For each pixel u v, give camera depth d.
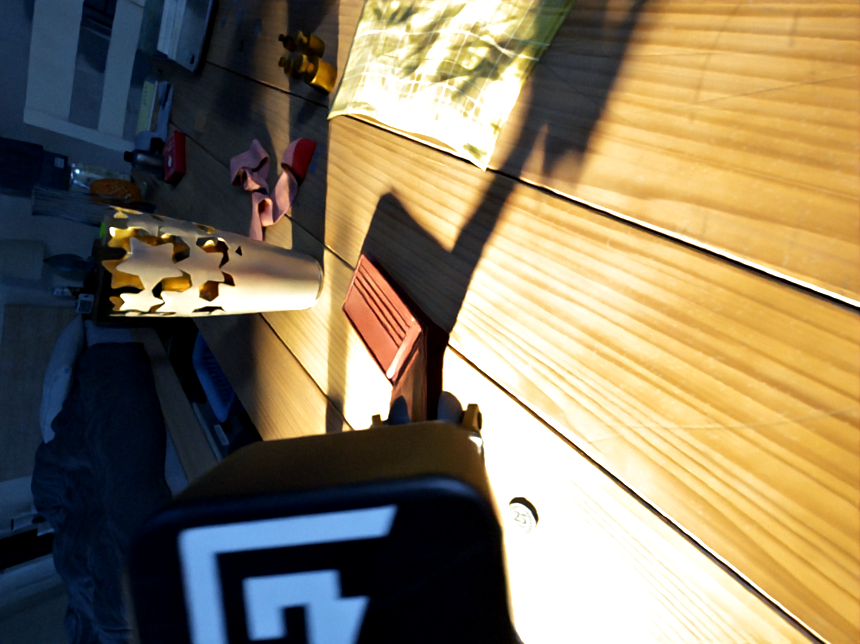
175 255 0.404
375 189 0.402
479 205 0.317
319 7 0.485
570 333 0.265
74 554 1.636
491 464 0.191
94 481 1.820
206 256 0.344
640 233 0.239
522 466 0.283
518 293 0.291
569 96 0.272
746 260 0.206
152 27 0.826
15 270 1.974
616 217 0.256
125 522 1.451
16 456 2.598
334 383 0.434
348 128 0.436
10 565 3.531
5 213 2.018
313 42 0.461
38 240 2.063
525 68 0.293
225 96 0.666
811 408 0.187
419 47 0.367
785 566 0.191
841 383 0.181
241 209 0.607
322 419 0.445
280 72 0.544
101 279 2.148
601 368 0.251
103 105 0.987
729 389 0.208
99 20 1.719
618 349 0.244
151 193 0.932
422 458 0.055
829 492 0.182
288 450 0.065
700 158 0.221
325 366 0.446
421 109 0.361
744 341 0.205
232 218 0.627
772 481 0.195
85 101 2.010
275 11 0.561
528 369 0.283
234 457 0.065
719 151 0.215
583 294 0.260
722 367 0.210
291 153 0.468
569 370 0.264
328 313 0.446
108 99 0.989
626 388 0.241
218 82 0.688
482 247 0.314
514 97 0.298
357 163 0.423
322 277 0.453
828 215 0.187
